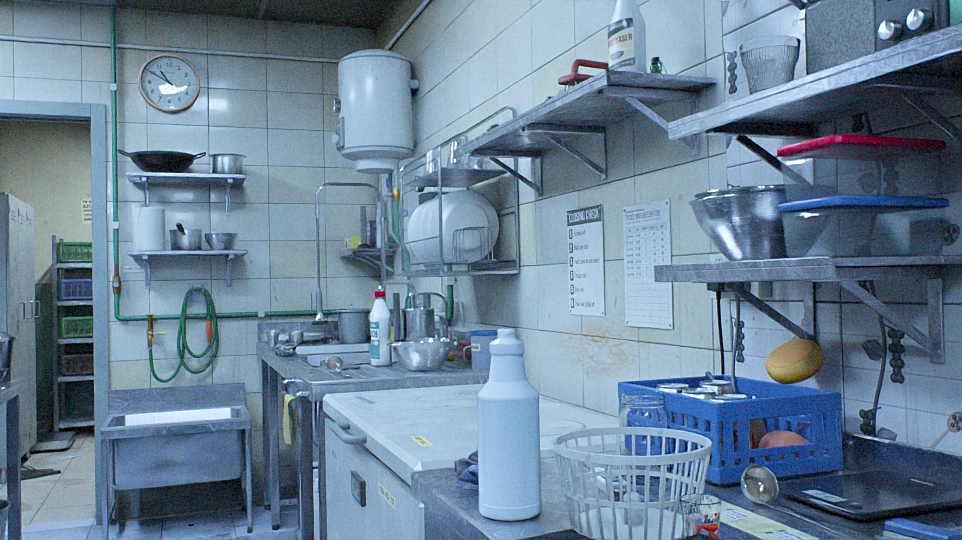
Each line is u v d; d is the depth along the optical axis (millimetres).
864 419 1348
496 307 2929
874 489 1140
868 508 1048
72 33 4147
